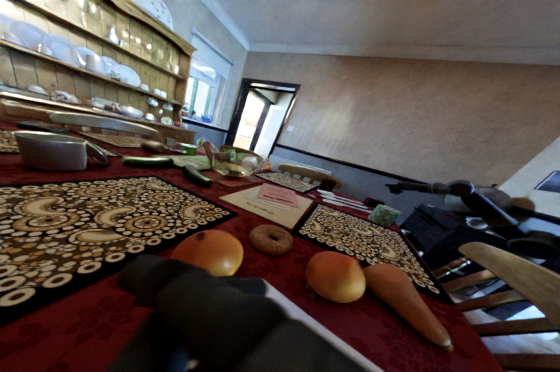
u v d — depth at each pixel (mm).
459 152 1746
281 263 269
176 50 1730
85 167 408
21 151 331
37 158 338
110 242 219
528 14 1132
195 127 2439
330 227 451
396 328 208
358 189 2263
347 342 177
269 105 3713
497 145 1619
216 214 361
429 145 1836
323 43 1961
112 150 634
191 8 1670
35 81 1171
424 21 1374
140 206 317
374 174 2136
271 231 323
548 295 308
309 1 1469
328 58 2044
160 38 1579
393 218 566
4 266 161
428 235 1508
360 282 198
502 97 1534
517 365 256
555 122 1442
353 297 193
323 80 2126
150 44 1546
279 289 220
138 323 147
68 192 301
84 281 165
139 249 220
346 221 529
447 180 1842
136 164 516
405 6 1294
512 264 392
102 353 124
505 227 551
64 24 1143
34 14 1043
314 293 217
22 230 203
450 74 1639
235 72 2483
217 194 480
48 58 1083
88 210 269
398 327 210
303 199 644
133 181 414
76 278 166
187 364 61
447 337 190
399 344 189
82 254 193
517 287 353
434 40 1529
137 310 156
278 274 244
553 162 1366
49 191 290
